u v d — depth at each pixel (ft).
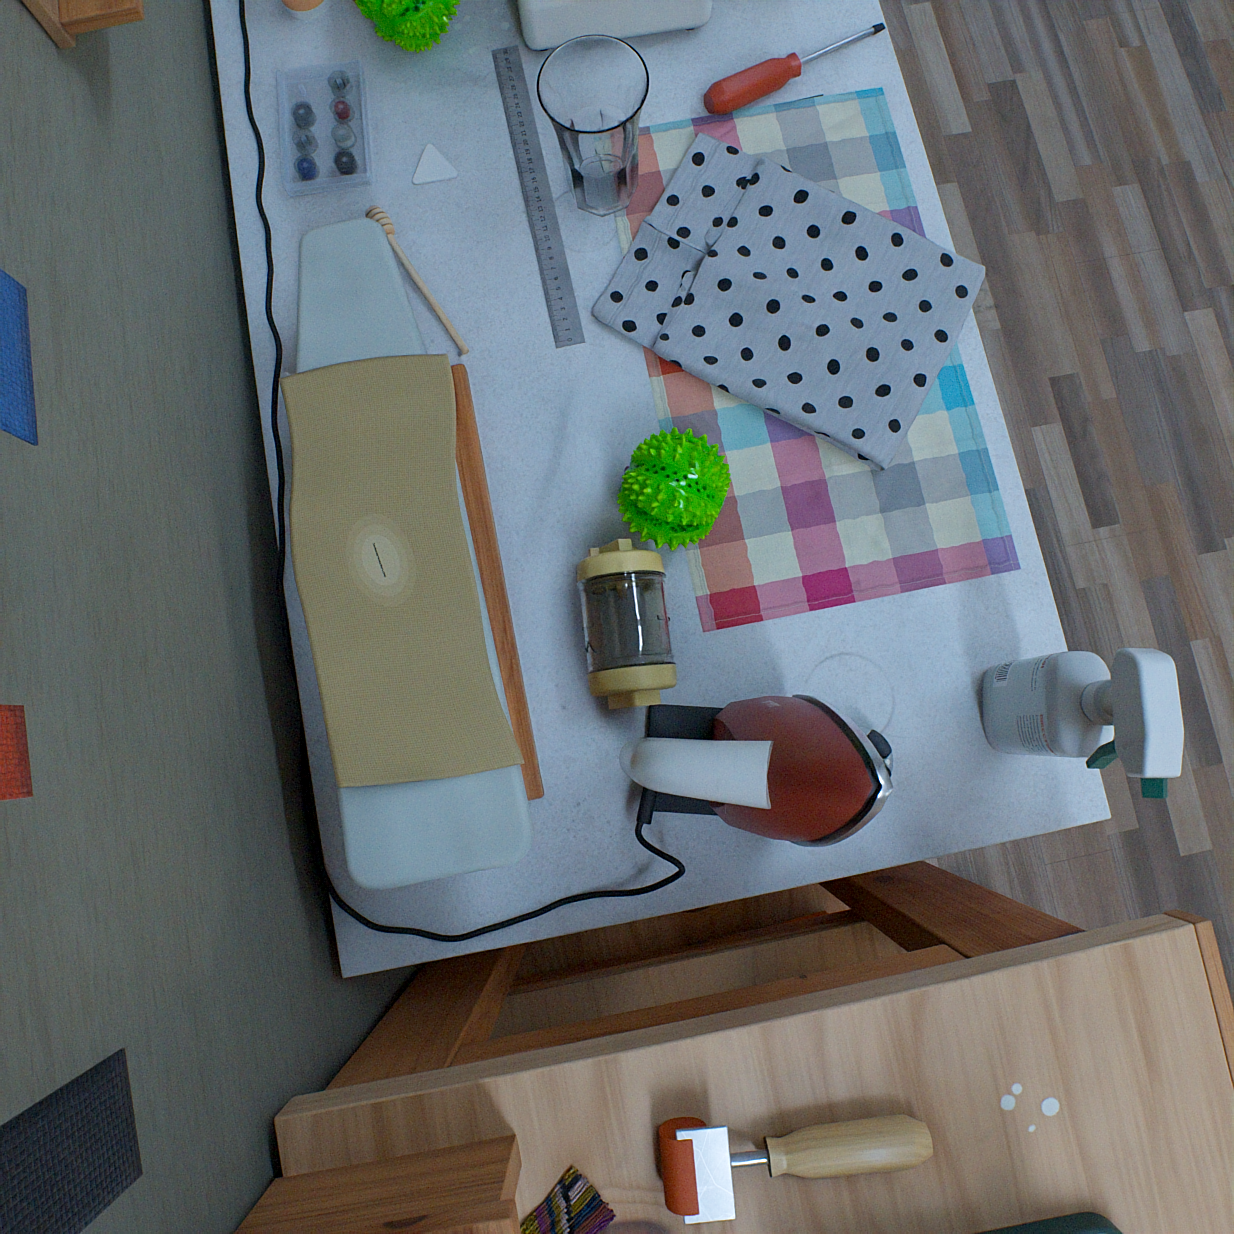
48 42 1.600
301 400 1.906
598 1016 2.741
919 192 2.399
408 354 1.923
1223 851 4.503
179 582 1.764
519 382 2.323
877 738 2.087
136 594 1.582
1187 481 4.803
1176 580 4.720
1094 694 1.699
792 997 1.867
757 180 2.359
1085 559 4.741
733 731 1.802
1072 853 4.510
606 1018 1.975
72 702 1.323
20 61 1.489
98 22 1.596
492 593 2.179
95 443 1.535
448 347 2.339
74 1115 0.432
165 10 2.254
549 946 3.809
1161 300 4.966
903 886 2.612
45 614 1.298
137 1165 0.473
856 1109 1.592
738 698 2.195
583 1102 1.597
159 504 1.740
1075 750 1.790
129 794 1.430
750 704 1.945
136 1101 1.271
